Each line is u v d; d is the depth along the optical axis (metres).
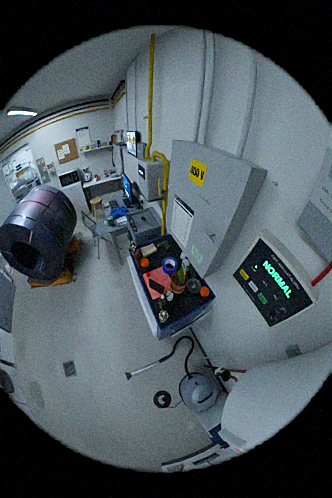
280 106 0.150
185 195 0.599
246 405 0.189
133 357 1.226
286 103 0.124
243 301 0.572
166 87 0.523
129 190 1.629
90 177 2.693
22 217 0.974
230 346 0.745
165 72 0.447
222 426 0.201
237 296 0.609
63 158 2.161
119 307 1.613
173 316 0.722
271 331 0.415
